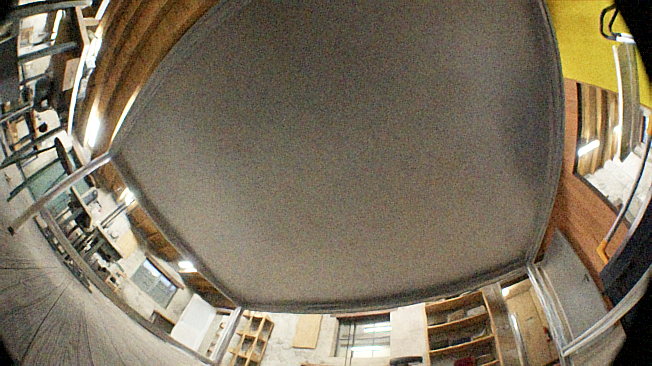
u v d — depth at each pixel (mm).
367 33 349
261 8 351
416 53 347
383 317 3719
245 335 4200
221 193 672
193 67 452
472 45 297
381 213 579
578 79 778
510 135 368
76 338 189
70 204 1692
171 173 683
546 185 380
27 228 413
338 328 3984
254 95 471
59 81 556
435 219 551
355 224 620
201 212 758
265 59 419
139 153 674
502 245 546
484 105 357
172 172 679
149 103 537
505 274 573
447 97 377
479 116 375
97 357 205
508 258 572
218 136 554
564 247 1507
